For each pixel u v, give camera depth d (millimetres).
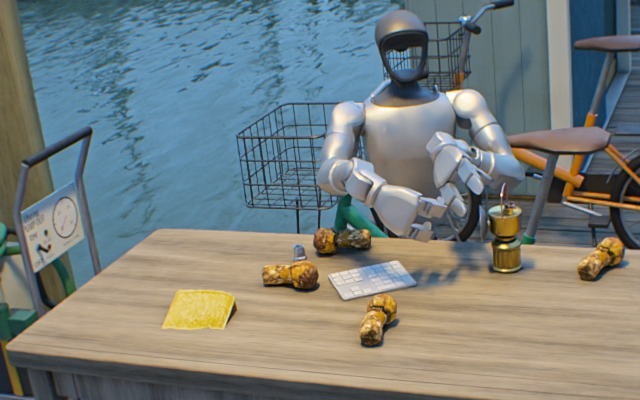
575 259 2044
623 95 6421
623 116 5988
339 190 2059
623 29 6816
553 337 1755
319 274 2098
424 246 2179
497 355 1718
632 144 5484
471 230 4221
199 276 2149
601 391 1579
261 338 1860
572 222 4533
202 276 2148
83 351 1880
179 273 2175
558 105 4570
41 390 1973
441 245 2175
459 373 1676
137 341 1897
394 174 2263
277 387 1729
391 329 1843
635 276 1945
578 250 2083
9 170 3680
